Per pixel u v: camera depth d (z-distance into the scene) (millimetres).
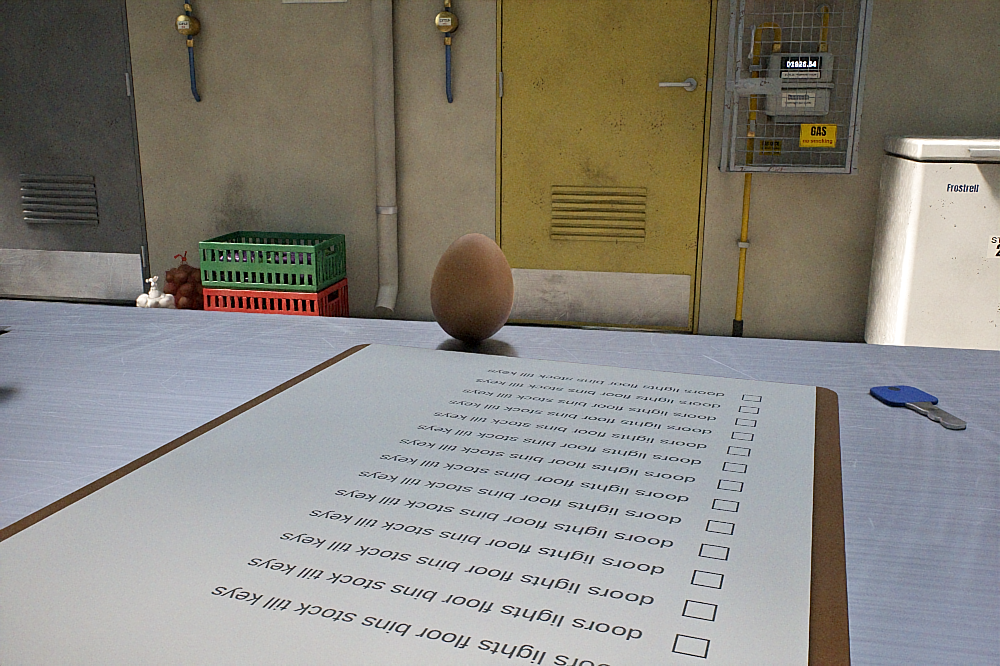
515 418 350
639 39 3745
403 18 3906
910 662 206
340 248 4063
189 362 439
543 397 375
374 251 4182
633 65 3774
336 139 4090
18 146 4404
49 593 225
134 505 274
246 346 468
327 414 354
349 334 493
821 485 293
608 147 3872
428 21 3889
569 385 391
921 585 239
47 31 4234
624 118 3831
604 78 3808
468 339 469
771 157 3754
